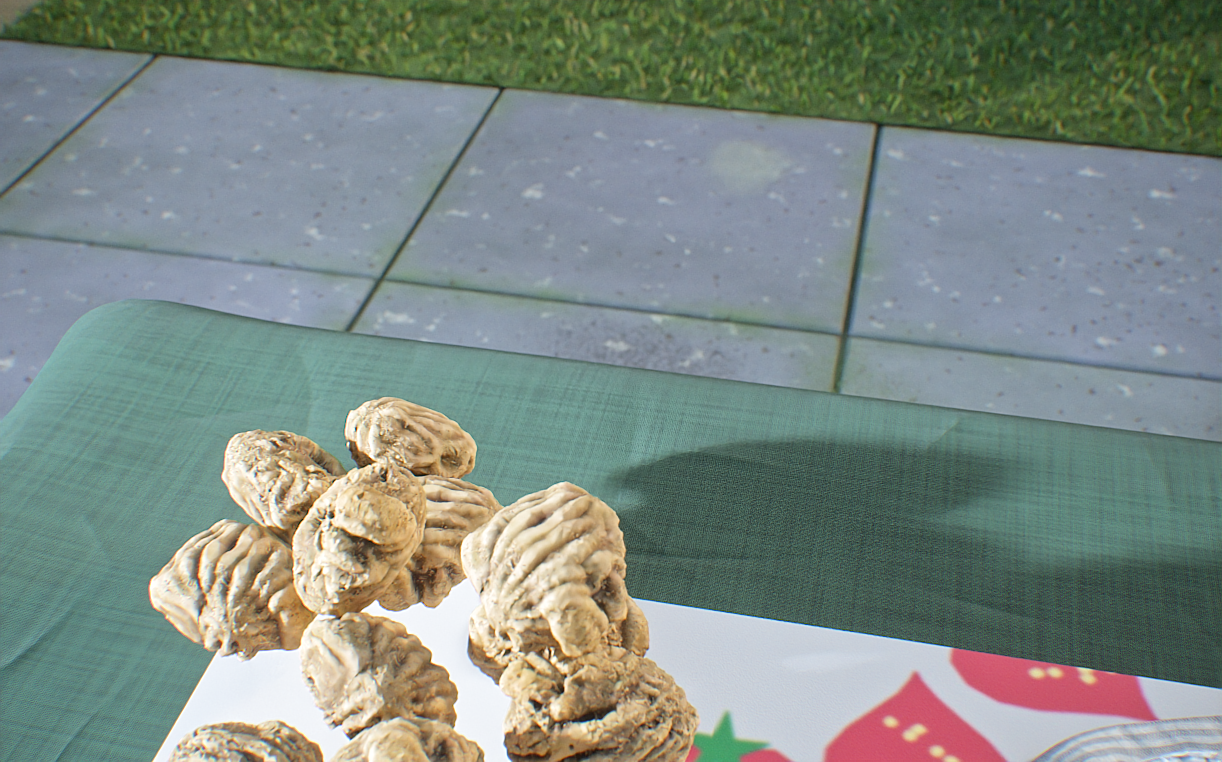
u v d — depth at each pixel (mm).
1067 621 443
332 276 1977
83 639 436
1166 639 437
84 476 492
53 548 465
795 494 487
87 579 456
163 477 495
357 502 362
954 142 2297
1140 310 1918
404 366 538
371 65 2517
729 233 2070
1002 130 2326
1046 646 435
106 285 1957
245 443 422
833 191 2167
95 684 422
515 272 1986
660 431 510
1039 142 2298
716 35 2622
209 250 2033
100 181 2190
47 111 2374
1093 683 422
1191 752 353
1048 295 1946
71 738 406
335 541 362
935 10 2715
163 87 2450
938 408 524
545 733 343
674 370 1804
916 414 516
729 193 2162
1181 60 2540
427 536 403
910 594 452
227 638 385
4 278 1971
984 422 513
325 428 515
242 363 541
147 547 468
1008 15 2697
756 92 2435
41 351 1835
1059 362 1833
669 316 1903
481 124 2355
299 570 377
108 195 2156
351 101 2409
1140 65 2523
